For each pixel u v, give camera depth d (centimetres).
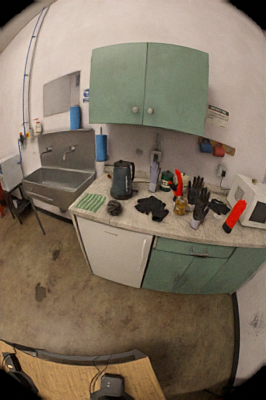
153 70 53.5
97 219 75.0
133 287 120.2
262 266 64.2
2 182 131.6
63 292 103.4
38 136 124.9
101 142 101.2
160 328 82.9
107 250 92.2
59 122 112.3
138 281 107.1
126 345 69.0
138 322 88.9
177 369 42.8
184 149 99.7
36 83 89.1
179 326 82.2
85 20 44.0
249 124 67.6
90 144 116.9
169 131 95.9
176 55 44.4
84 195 91.2
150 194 98.0
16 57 57.8
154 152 103.1
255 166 82.1
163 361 53.3
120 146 112.7
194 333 72.5
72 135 115.9
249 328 39.3
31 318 65.6
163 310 98.5
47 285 104.2
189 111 61.1
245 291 75.3
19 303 71.9
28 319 62.8
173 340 70.7
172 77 53.2
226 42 33.2
